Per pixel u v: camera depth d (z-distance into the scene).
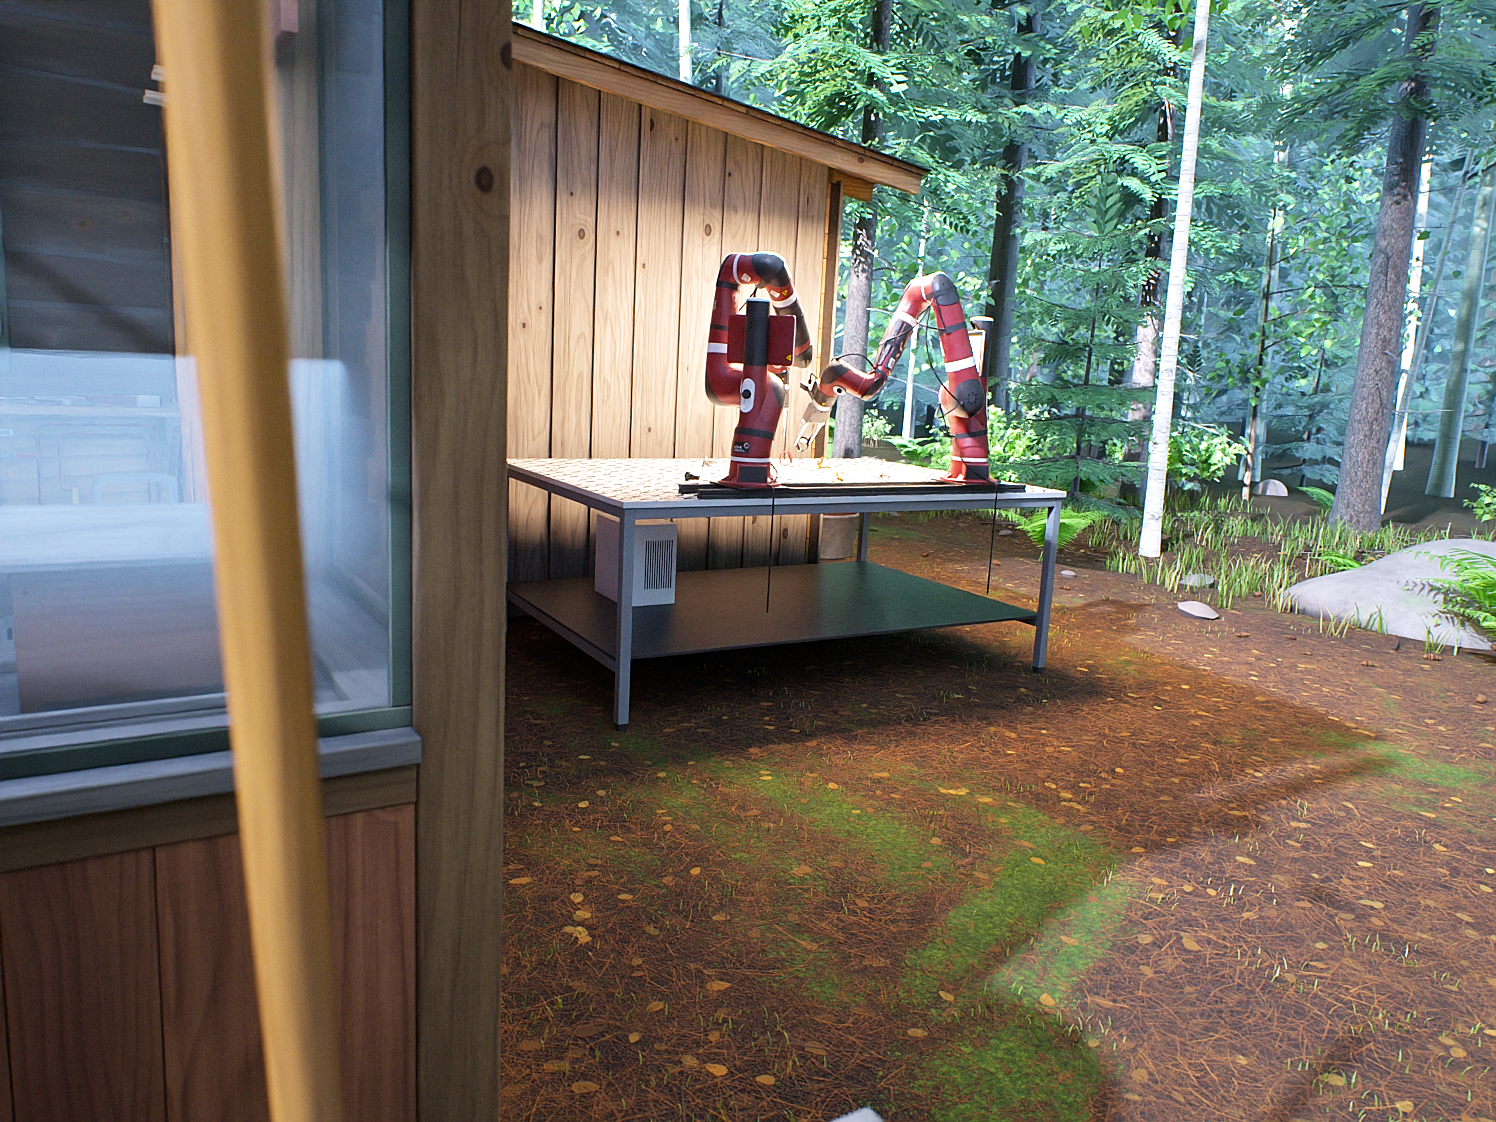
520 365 4.534
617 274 4.694
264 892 0.324
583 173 4.534
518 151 4.360
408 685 1.053
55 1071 0.935
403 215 0.974
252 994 1.014
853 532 6.754
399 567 1.028
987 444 4.020
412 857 1.076
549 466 4.173
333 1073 0.366
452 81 0.963
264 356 0.261
